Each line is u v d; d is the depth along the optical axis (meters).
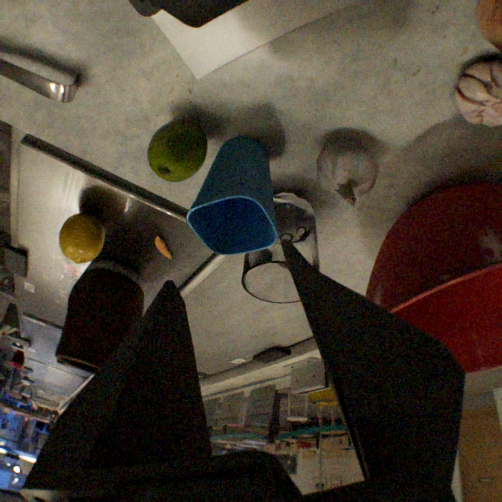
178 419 0.093
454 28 0.189
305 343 0.756
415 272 0.233
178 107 0.276
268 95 0.260
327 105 0.261
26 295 0.688
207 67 0.235
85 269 0.519
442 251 0.221
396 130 0.270
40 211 0.432
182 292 0.564
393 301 0.240
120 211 0.418
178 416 0.093
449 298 0.403
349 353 0.058
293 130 0.285
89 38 0.224
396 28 0.199
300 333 0.678
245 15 0.200
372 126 0.271
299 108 0.267
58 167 0.362
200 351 0.831
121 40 0.226
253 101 0.266
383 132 0.274
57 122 0.293
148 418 0.079
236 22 0.204
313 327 0.070
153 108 0.278
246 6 0.194
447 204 0.257
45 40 0.223
